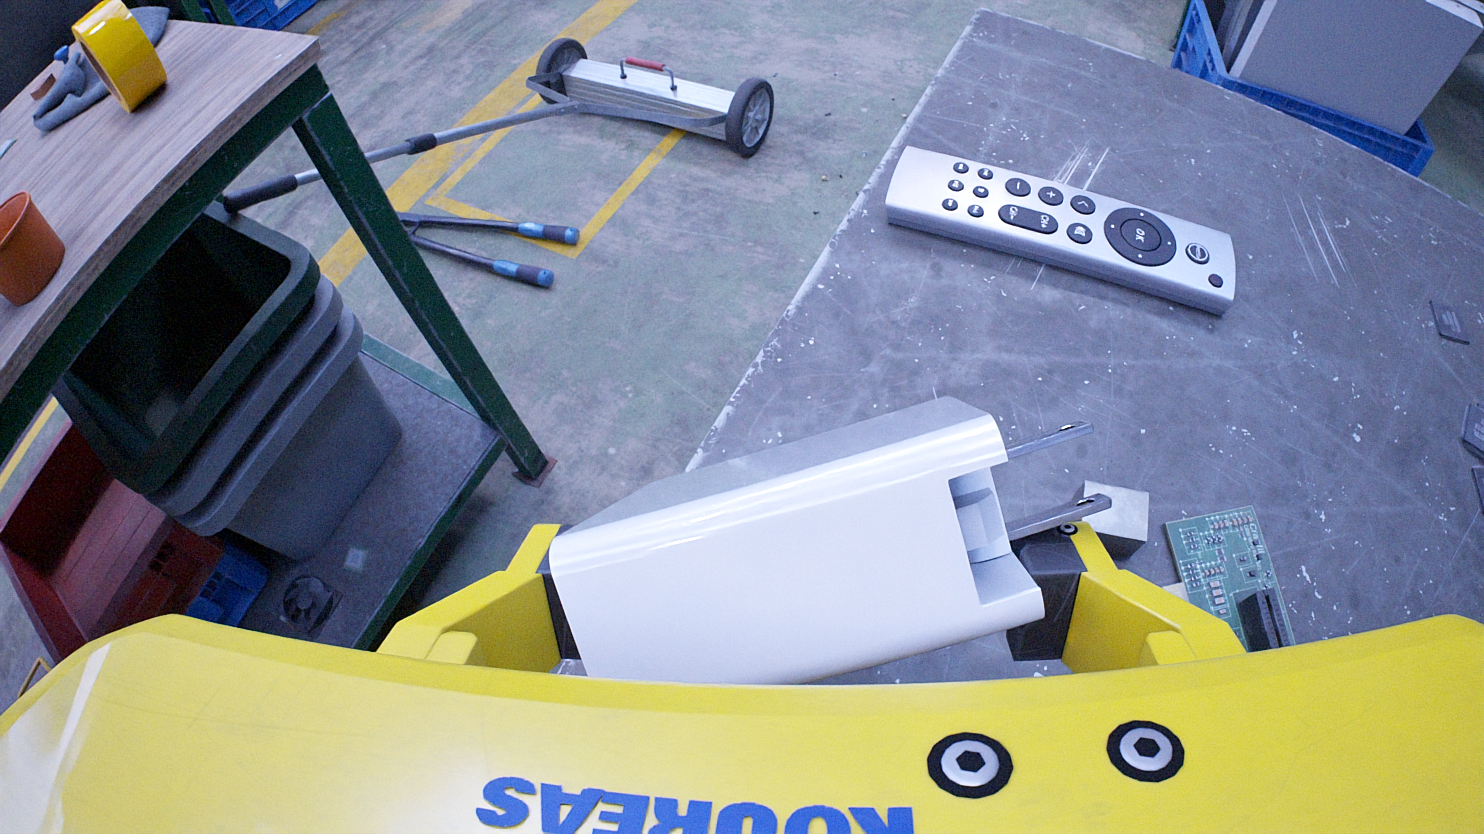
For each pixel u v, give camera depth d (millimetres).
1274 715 61
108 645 71
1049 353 249
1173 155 303
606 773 64
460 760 64
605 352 1355
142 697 66
